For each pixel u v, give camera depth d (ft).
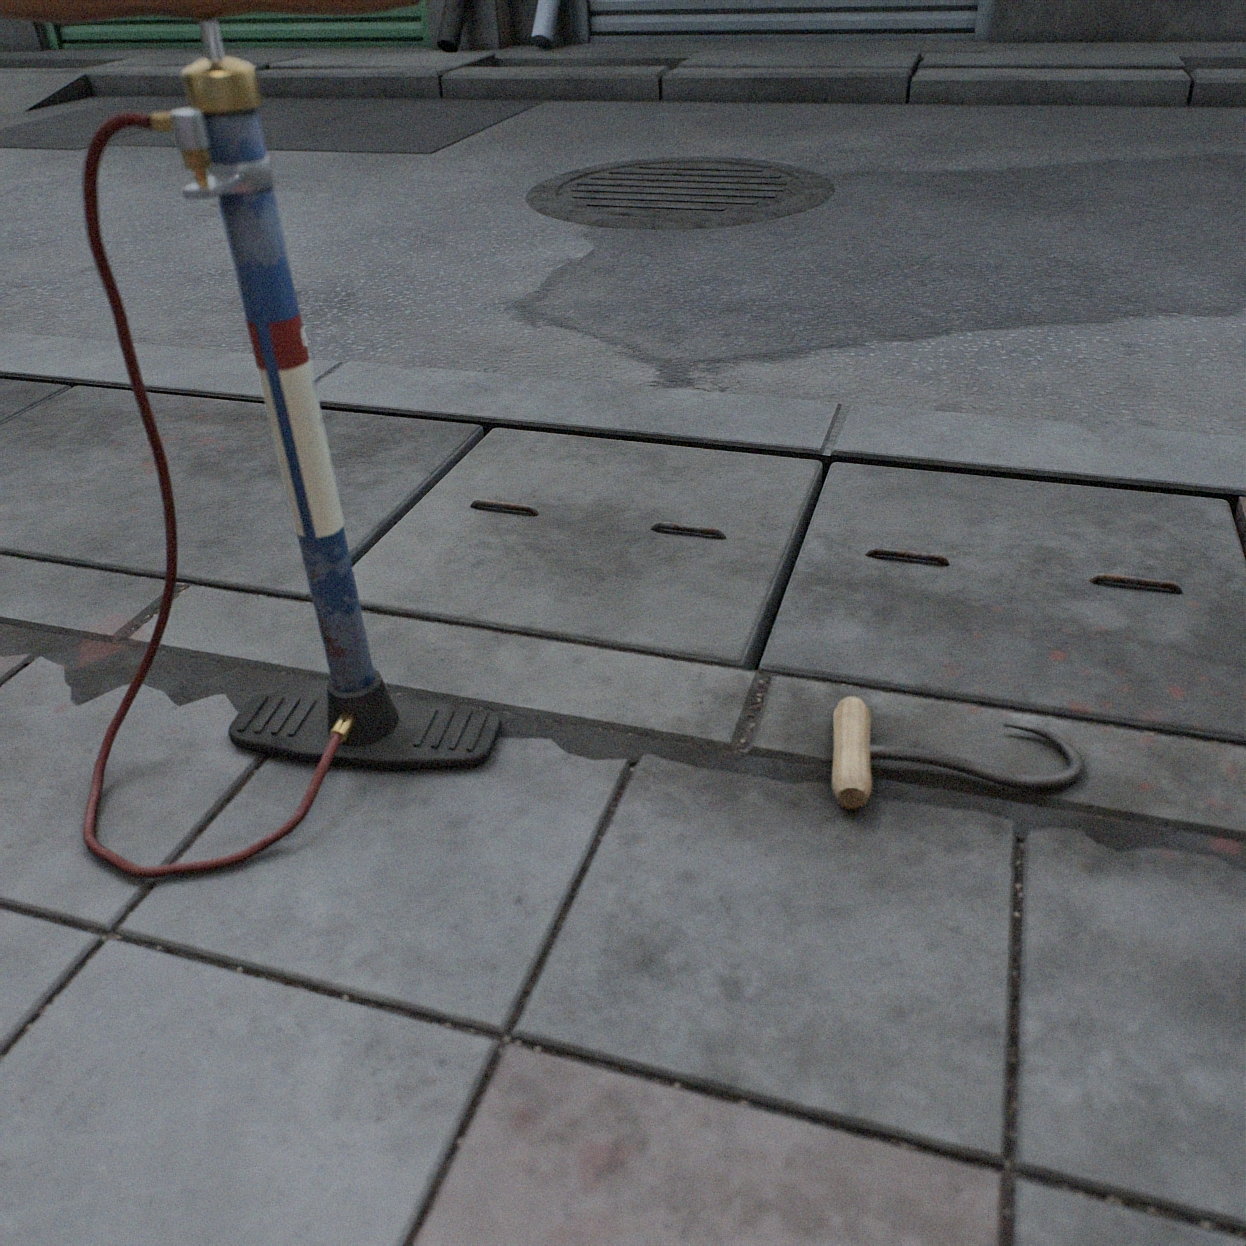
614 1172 1.975
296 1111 2.101
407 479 4.370
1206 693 3.058
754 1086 2.106
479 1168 1.991
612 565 3.760
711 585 3.628
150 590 3.729
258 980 2.362
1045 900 2.460
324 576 2.690
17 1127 2.095
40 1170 2.021
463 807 2.787
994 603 3.475
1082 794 2.737
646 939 2.411
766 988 2.291
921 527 3.898
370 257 7.107
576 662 3.289
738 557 3.773
